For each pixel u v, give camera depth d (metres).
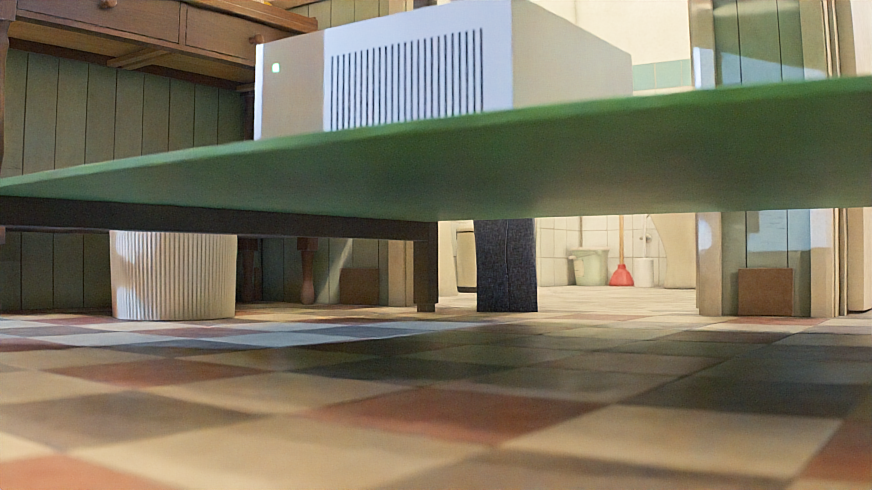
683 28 4.365
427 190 1.208
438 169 0.938
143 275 1.764
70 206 1.315
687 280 3.773
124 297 1.787
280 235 1.707
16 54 2.048
